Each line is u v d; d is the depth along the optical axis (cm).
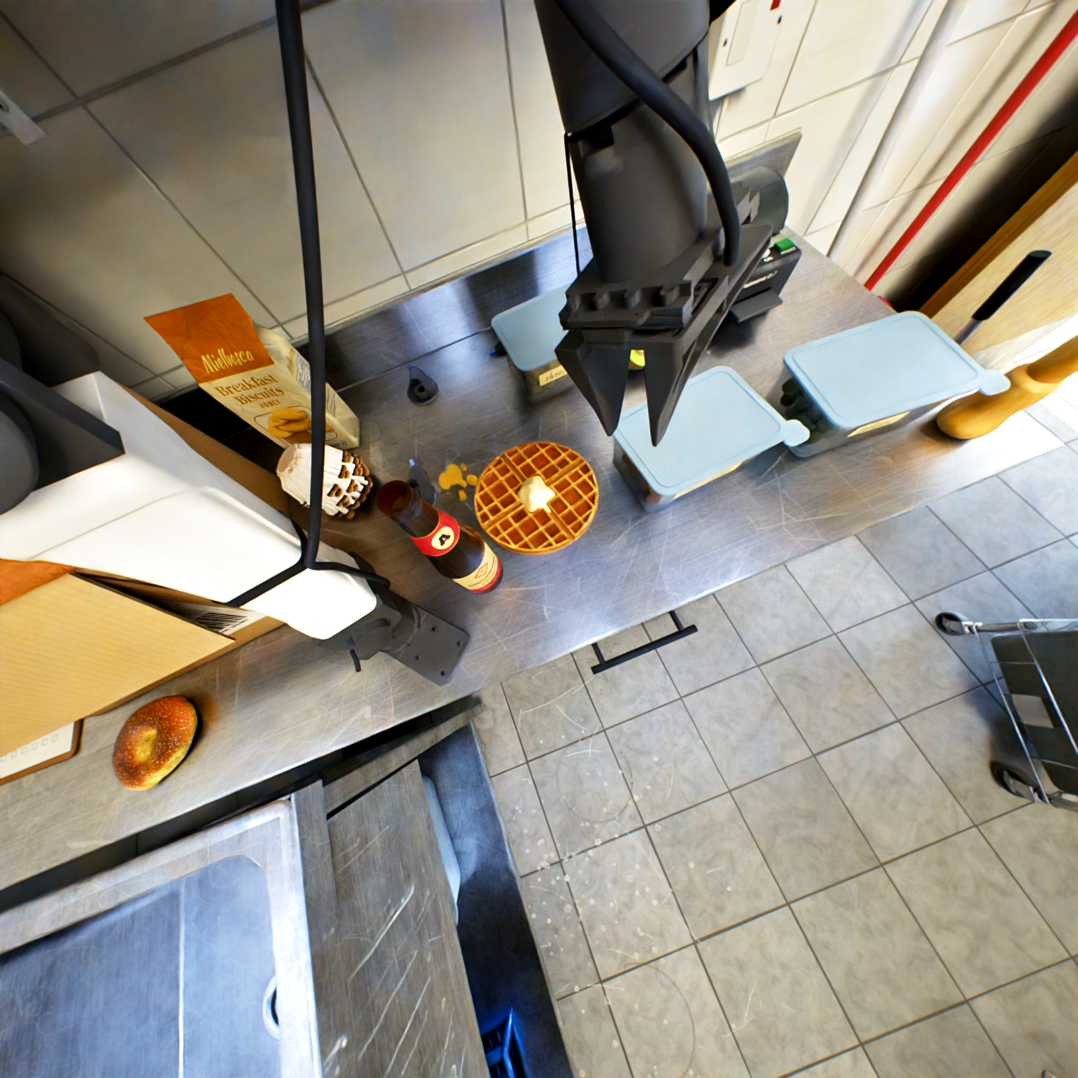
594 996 92.3
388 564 45.0
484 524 43.1
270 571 18.5
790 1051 84.1
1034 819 91.8
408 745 65.6
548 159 42.1
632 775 108.0
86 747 42.4
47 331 10.4
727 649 116.2
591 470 43.5
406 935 44.9
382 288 47.8
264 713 40.6
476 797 94.7
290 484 41.9
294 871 34.6
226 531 15.0
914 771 98.6
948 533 118.7
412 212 41.8
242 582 17.9
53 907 36.7
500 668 38.5
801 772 102.2
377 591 30.3
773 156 50.1
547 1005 78.6
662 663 117.8
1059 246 74.6
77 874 56.9
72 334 11.4
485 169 40.8
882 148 48.9
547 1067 75.3
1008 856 90.1
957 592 112.3
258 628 41.8
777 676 111.5
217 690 42.5
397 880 47.2
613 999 91.6
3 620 23.4
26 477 8.3
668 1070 85.9
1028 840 90.6
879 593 115.4
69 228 33.4
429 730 75.8
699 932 93.7
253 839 36.2
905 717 103.2
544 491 42.1
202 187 34.2
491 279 50.7
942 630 107.5
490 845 90.5
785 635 115.2
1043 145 68.1
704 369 48.4
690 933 93.9
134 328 41.8
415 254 45.7
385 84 32.8
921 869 91.6
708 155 12.0
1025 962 83.6
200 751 40.2
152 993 52.7
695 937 93.4
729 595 122.1
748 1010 87.4
